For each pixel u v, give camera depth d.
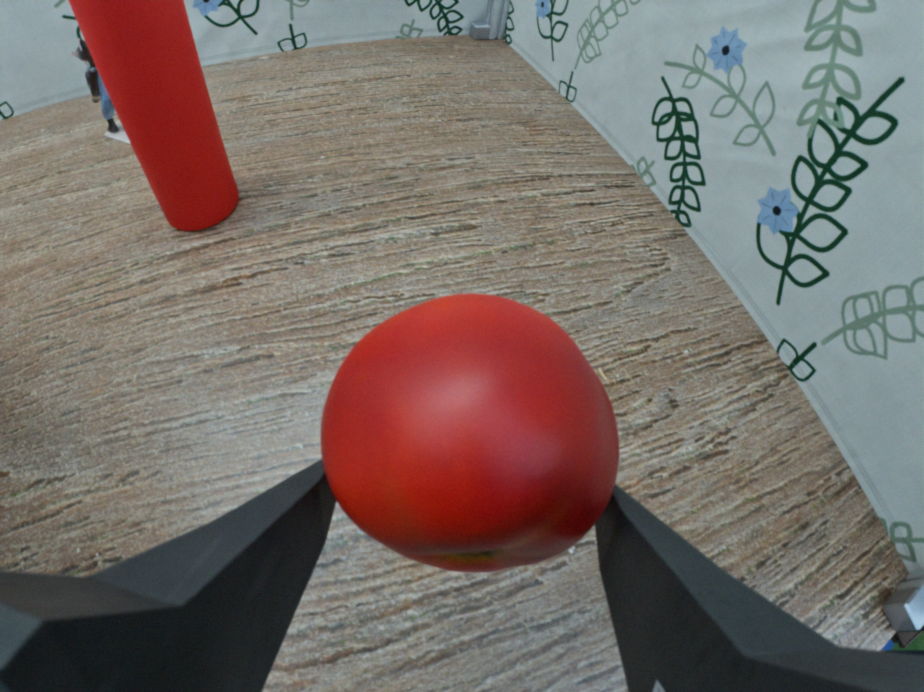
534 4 0.411
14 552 0.163
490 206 0.316
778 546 0.208
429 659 0.170
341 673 0.163
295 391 0.228
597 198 0.337
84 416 0.204
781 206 0.246
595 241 0.310
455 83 0.412
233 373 0.229
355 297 0.262
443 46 0.460
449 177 0.329
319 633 0.171
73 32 0.315
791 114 0.218
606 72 0.355
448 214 0.307
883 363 0.206
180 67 0.194
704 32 0.251
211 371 0.228
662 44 0.288
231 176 0.277
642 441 0.234
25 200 0.282
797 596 0.194
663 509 0.215
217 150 0.250
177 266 0.261
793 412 0.254
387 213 0.302
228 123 0.347
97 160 0.311
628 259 0.305
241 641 0.064
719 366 0.266
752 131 0.248
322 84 0.391
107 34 0.160
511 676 0.169
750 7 0.214
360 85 0.394
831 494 0.226
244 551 0.064
